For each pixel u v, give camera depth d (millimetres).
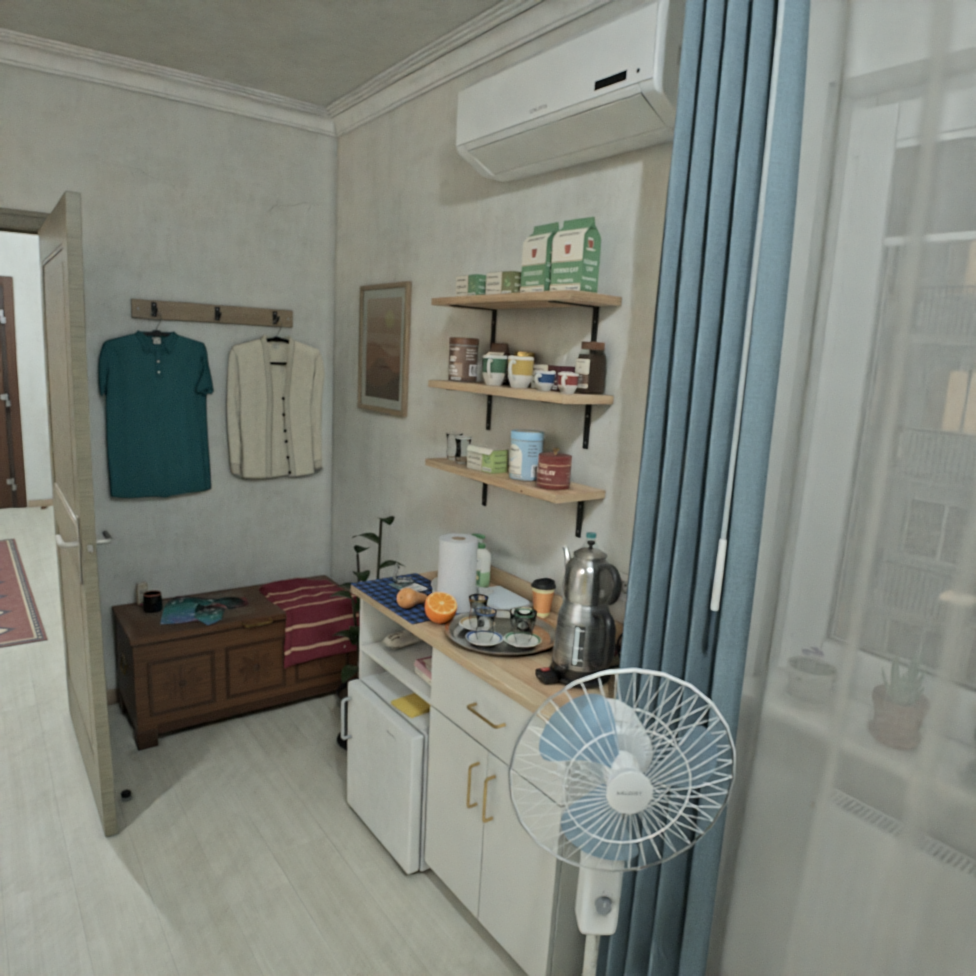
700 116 1300
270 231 3236
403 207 2892
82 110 2700
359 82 2850
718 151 1275
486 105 2065
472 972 1894
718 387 1319
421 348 2857
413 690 2217
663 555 1472
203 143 2990
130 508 3097
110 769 2280
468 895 2008
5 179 2595
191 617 2980
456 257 2613
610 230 1994
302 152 3252
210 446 3259
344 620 3291
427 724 2204
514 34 2226
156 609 2986
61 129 2671
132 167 2846
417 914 2090
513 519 2453
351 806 2527
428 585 2485
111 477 2977
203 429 3188
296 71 2758
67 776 2633
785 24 1157
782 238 1225
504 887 1857
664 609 1506
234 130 3055
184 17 2310
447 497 2782
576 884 1737
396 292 2965
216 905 2069
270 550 3534
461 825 2009
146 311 2970
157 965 1843
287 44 2505
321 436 3585
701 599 1401
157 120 2866
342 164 3312
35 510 6603
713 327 1351
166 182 2934
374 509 3293
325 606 3215
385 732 2255
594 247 1924
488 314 2482
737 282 1287
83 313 1996
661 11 1549
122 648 2978
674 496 1455
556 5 2049
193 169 2987
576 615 1750
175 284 3035
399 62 2626
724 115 1266
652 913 1622
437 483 2833
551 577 2313
